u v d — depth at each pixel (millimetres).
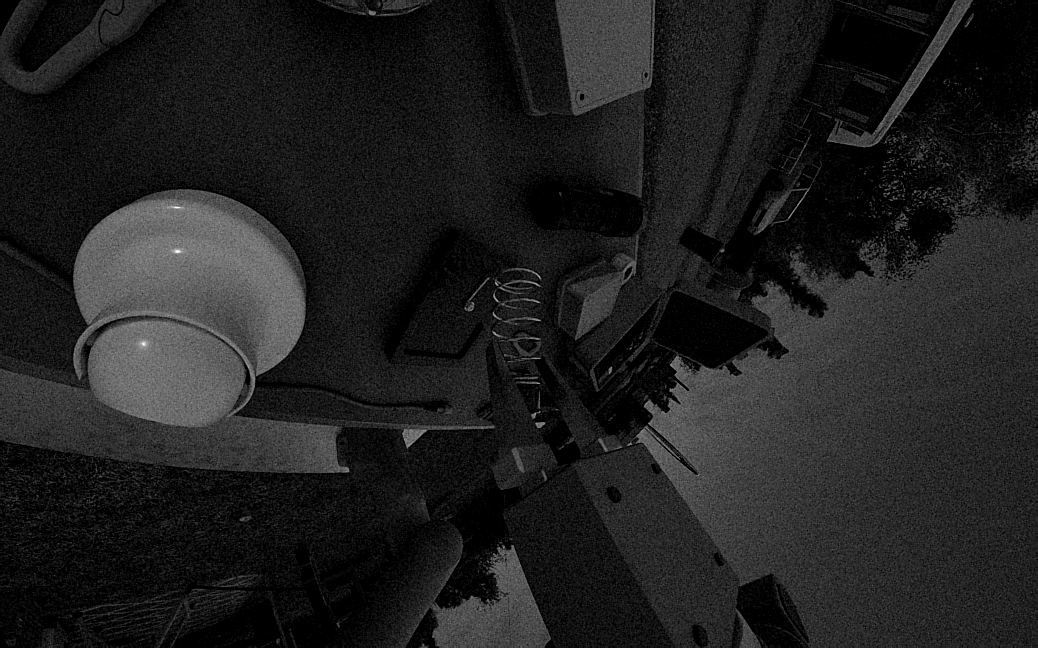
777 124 2745
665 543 65
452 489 2845
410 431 618
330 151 81
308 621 2548
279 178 71
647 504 79
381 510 362
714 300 380
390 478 405
